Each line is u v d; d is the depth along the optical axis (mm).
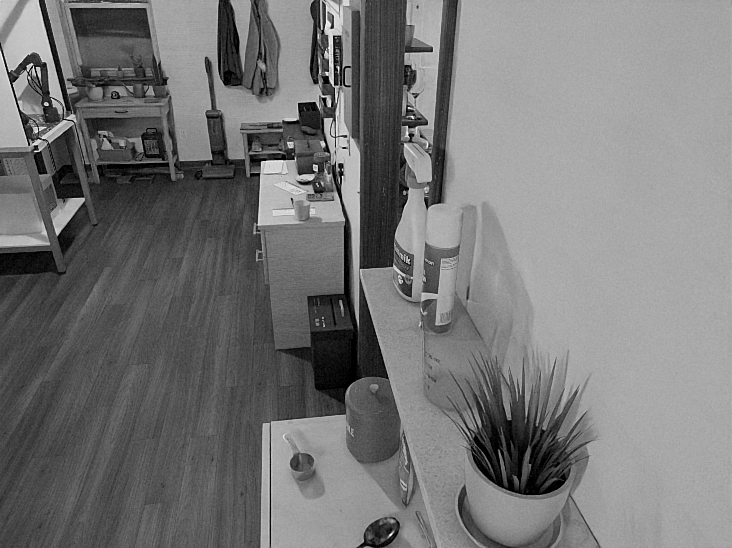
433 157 1088
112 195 4987
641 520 515
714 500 422
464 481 644
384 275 1099
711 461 422
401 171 2927
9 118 3185
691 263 430
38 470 2284
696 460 438
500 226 811
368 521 1113
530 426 565
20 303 3397
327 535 1085
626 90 497
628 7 486
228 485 2230
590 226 570
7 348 3001
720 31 388
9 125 3203
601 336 563
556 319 656
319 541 1073
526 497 522
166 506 2140
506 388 808
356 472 1220
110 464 2316
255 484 2236
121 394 2692
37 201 3456
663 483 480
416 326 944
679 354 450
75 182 5207
